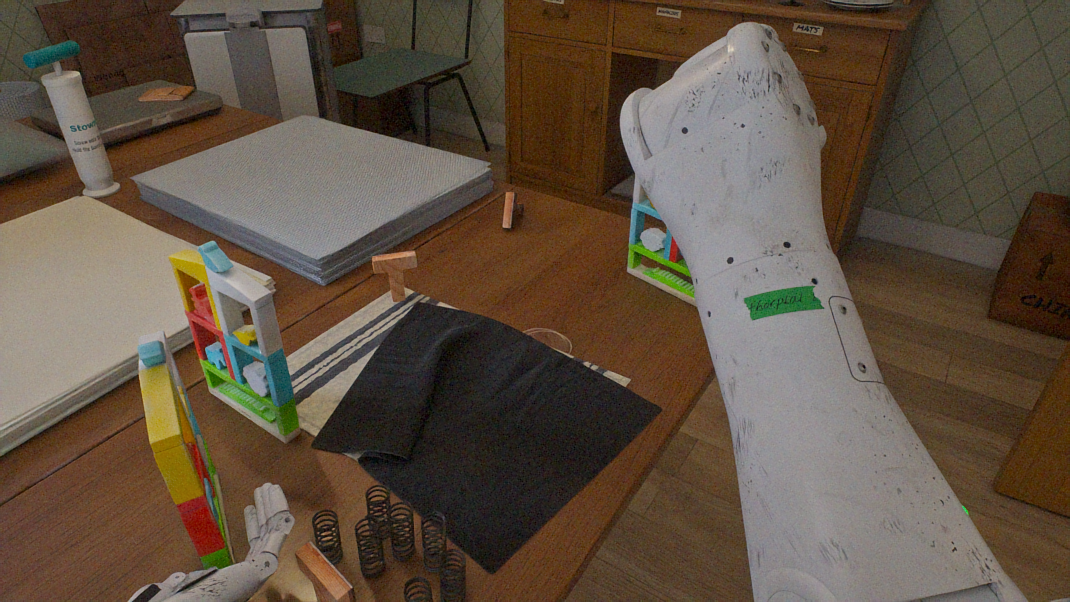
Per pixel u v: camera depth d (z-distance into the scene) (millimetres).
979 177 2353
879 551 292
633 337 884
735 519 1547
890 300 2287
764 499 333
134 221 1102
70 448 723
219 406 777
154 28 3197
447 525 638
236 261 1049
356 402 777
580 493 671
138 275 962
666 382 810
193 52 1987
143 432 742
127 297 915
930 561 293
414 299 955
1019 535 1507
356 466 701
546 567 603
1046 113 2169
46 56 1110
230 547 608
